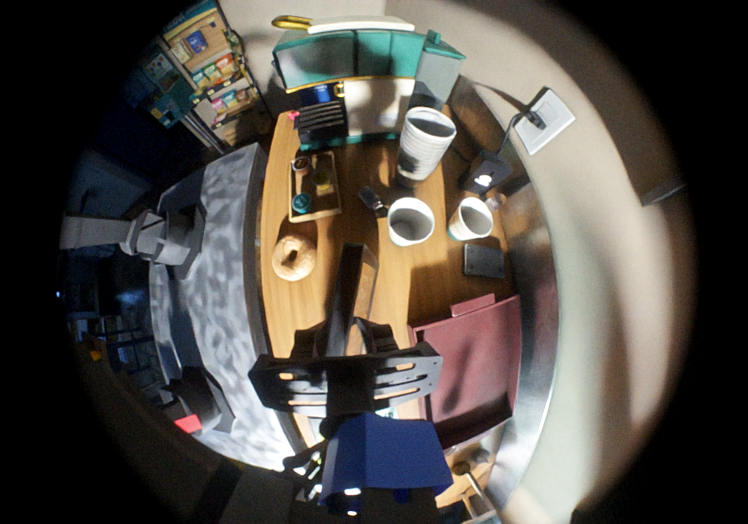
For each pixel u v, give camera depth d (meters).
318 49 0.101
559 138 0.131
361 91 0.190
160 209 0.263
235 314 0.263
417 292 0.305
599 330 0.116
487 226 0.256
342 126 0.275
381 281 0.303
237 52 0.351
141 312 0.953
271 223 0.300
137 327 0.910
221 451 0.204
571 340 0.169
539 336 0.240
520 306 0.301
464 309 0.265
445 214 0.324
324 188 0.301
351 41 0.098
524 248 0.277
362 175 0.321
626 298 0.075
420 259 0.311
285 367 0.090
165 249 0.190
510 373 0.287
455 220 0.266
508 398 0.278
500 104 0.212
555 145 0.145
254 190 0.322
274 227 0.300
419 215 0.267
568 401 0.139
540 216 0.221
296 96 1.048
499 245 0.327
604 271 0.113
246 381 0.249
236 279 0.270
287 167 0.314
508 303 0.305
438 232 0.319
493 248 0.325
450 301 0.307
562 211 0.177
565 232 0.180
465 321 0.300
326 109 0.275
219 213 0.279
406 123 0.171
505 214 0.315
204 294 0.260
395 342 0.136
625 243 0.075
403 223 0.311
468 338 0.298
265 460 0.220
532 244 0.254
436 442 0.050
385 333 0.145
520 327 0.269
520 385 0.272
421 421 0.063
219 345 0.252
